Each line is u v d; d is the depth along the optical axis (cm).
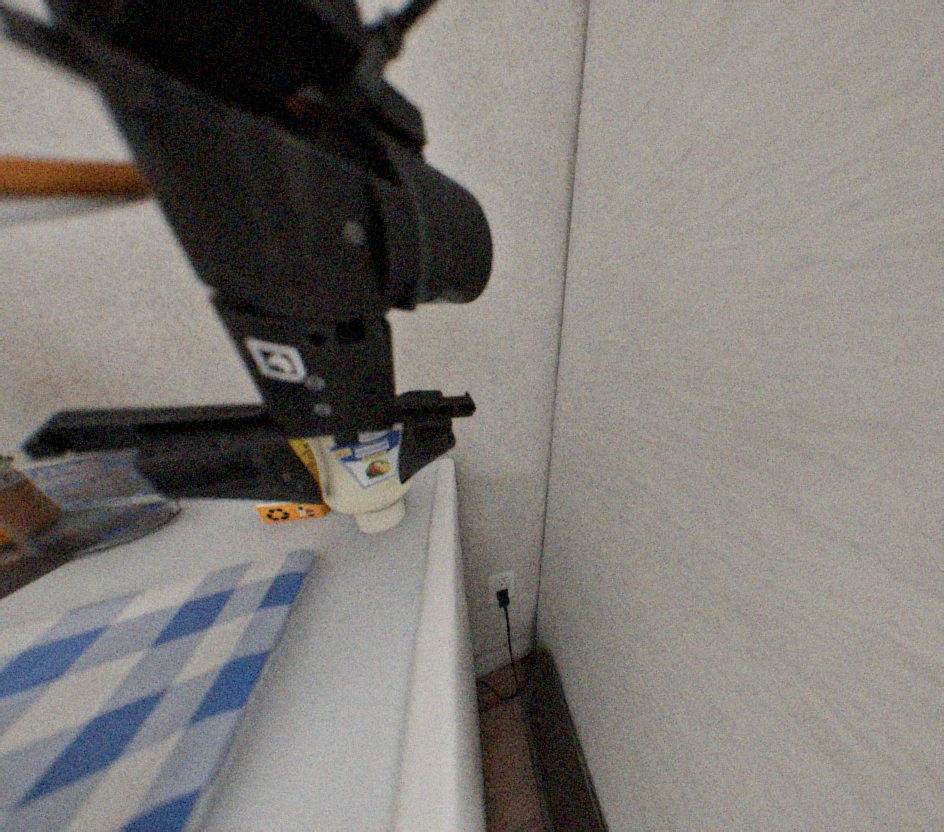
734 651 15.9
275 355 8.0
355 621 13.9
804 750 12.8
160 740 8.7
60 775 7.9
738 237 13.8
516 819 48.1
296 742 9.6
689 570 18.7
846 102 9.8
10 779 7.8
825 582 11.5
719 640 16.9
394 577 16.7
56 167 5.7
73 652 10.7
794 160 11.4
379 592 15.6
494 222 29.9
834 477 11.0
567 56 26.6
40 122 17.6
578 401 33.7
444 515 22.9
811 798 12.7
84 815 7.3
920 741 9.4
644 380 21.6
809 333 11.4
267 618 12.5
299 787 8.7
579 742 44.0
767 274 12.7
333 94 7.4
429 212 8.9
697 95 15.3
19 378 21.5
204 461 9.3
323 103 7.7
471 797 17.9
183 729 8.9
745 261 13.6
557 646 51.7
